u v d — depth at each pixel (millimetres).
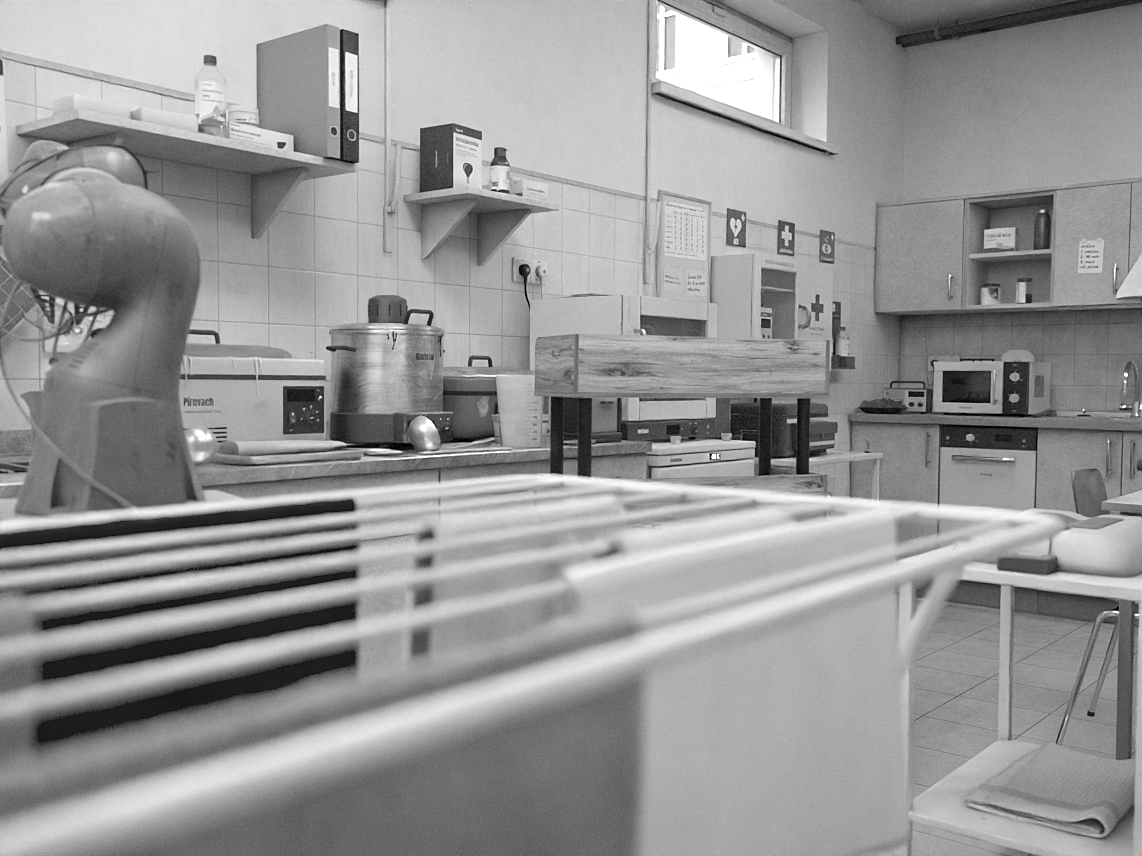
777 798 787
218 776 307
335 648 984
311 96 2805
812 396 2733
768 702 773
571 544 960
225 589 896
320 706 378
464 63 3527
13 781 303
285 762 322
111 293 1512
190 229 1572
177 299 1544
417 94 3380
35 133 2463
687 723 689
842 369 5624
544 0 3807
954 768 3132
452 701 377
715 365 2629
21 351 2505
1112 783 2280
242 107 2730
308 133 2816
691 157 4522
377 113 3263
